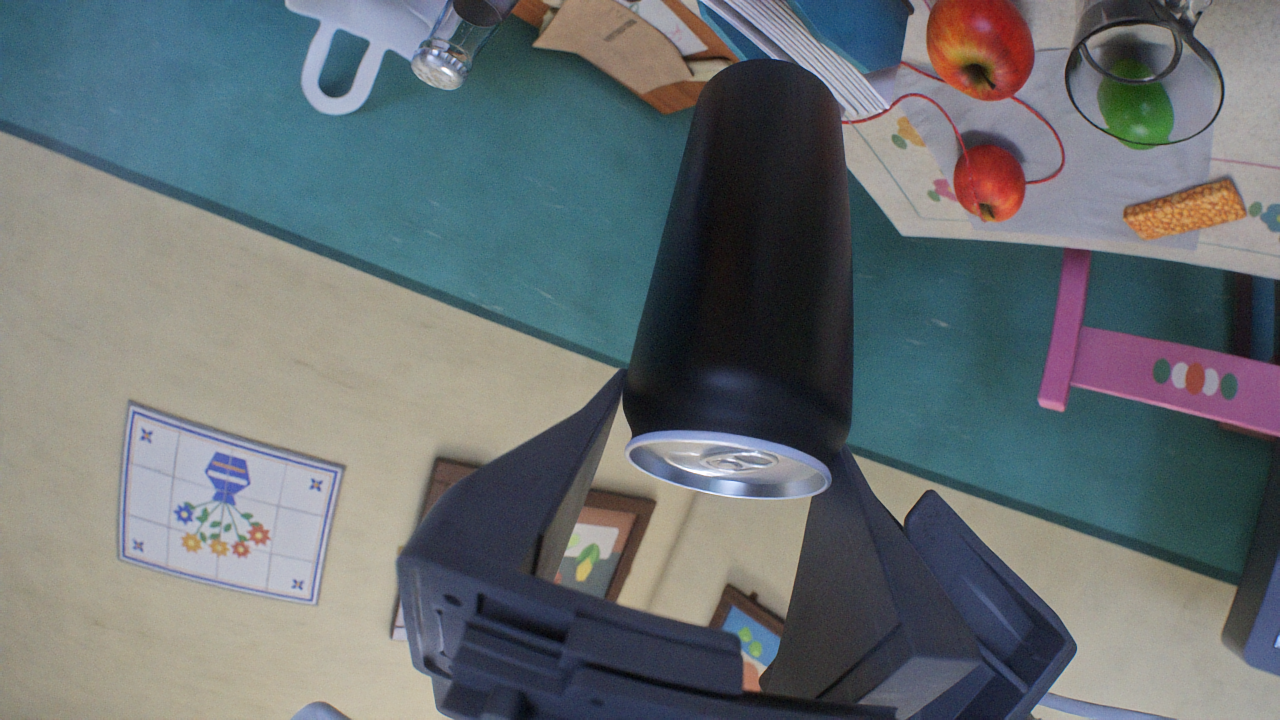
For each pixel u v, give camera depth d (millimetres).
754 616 1077
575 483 102
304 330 741
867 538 106
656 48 801
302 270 720
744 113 154
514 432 1025
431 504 915
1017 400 796
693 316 120
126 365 543
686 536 1354
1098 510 611
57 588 440
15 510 384
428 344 884
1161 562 484
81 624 471
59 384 455
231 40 534
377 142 747
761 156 141
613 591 1245
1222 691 293
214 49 520
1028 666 107
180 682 615
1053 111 252
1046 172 319
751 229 128
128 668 535
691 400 113
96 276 482
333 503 812
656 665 67
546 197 963
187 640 634
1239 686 269
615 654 67
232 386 675
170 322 588
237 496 695
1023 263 844
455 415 941
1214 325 491
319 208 715
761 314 115
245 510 706
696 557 1301
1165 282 585
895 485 951
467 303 914
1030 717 147
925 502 119
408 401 880
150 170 510
